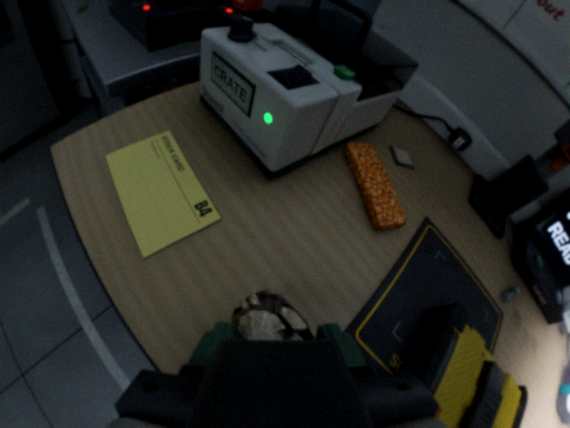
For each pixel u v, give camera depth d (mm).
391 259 239
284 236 218
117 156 204
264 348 52
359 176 269
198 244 193
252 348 51
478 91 332
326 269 214
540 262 277
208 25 333
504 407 157
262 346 53
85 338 712
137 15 261
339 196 258
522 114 289
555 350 256
